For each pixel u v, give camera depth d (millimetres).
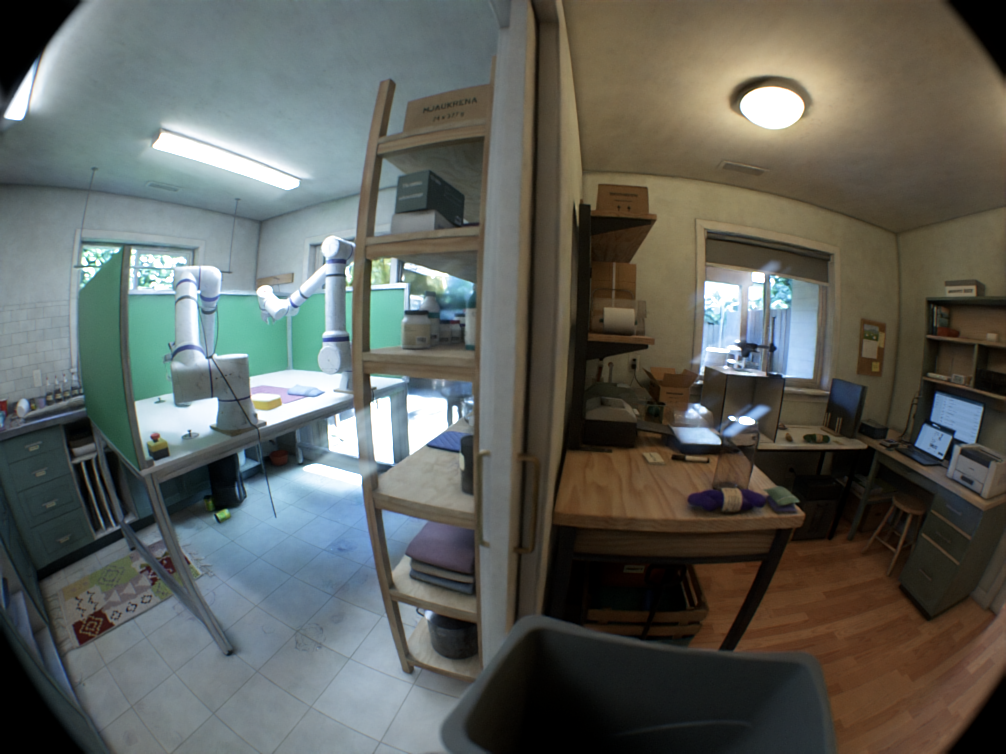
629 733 405
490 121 642
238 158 1385
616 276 1525
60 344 863
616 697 414
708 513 722
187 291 1042
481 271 698
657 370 2089
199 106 795
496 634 610
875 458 1420
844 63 464
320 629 1108
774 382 1701
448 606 860
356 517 2107
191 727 356
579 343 1125
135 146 784
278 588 1281
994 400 608
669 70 920
